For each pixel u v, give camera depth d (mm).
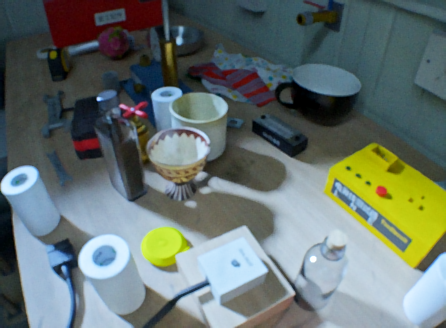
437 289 235
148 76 577
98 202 392
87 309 284
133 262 259
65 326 268
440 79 396
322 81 565
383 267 322
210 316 256
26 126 524
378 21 480
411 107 488
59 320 272
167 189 404
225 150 474
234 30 855
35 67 731
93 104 457
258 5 694
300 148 464
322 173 438
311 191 412
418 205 332
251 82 601
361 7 497
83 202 391
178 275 318
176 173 343
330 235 234
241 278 262
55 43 812
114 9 844
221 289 254
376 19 482
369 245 345
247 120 537
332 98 465
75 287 301
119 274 239
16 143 486
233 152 471
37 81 666
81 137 427
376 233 350
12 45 884
